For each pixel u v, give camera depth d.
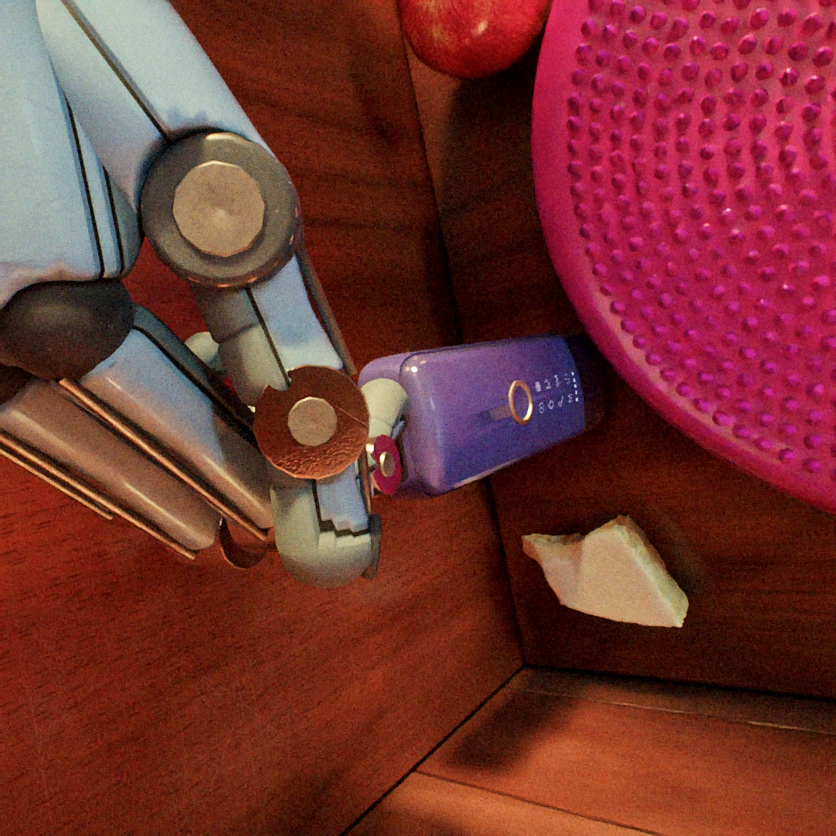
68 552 0.211
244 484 0.120
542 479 0.382
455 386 0.239
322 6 0.347
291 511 0.106
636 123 0.282
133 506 0.131
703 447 0.299
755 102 0.260
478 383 0.251
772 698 0.324
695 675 0.343
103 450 0.120
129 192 0.095
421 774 0.318
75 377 0.096
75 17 0.087
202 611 0.245
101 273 0.093
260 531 0.129
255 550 0.137
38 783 0.196
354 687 0.298
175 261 0.097
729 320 0.277
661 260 0.289
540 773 0.301
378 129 0.371
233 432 0.116
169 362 0.104
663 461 0.338
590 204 0.302
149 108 0.091
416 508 0.350
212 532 0.141
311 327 0.106
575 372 0.317
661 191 0.278
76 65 0.088
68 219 0.088
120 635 0.220
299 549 0.107
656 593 0.318
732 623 0.329
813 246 0.253
